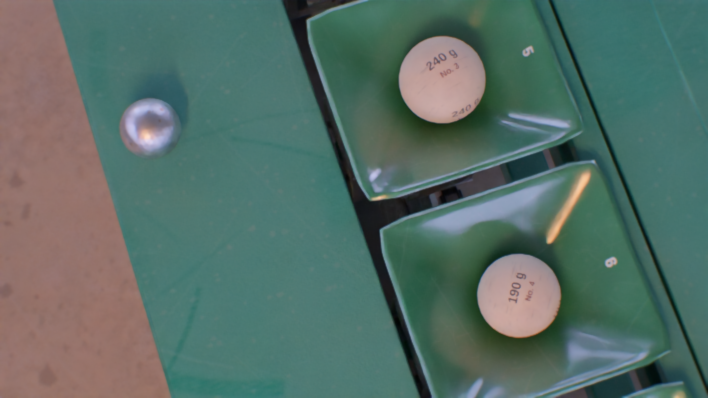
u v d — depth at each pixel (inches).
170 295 37.84
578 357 37.37
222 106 39.32
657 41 39.97
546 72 39.37
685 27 40.05
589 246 38.36
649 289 37.56
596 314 38.08
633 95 39.52
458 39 40.53
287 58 39.72
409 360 41.75
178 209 38.50
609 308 37.92
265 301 37.80
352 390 37.15
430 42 38.94
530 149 38.41
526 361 37.63
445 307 38.01
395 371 37.29
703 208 38.62
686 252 38.28
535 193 38.35
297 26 45.61
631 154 39.05
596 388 64.68
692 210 38.61
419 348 37.08
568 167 38.24
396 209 57.30
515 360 37.73
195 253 38.16
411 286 37.68
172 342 37.49
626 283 37.77
